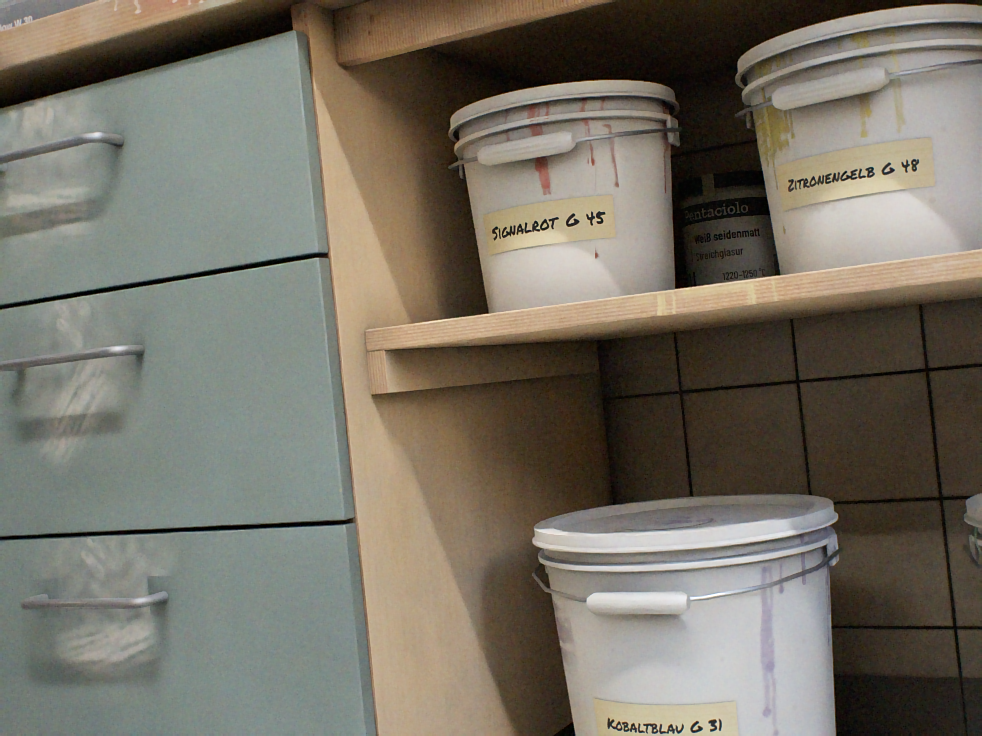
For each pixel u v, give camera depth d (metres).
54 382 1.277
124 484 1.238
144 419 1.223
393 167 1.247
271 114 1.139
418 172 1.290
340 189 1.160
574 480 1.559
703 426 1.613
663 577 1.084
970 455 1.465
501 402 1.405
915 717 1.501
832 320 1.533
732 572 1.079
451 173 1.353
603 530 1.202
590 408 1.625
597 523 1.262
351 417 1.140
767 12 1.336
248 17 1.172
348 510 1.125
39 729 1.303
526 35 1.328
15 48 1.256
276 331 1.145
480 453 1.350
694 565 1.071
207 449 1.188
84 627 1.269
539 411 1.489
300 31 1.144
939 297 1.273
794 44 1.016
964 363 1.465
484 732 1.300
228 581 1.181
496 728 1.323
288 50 1.128
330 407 1.121
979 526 1.029
